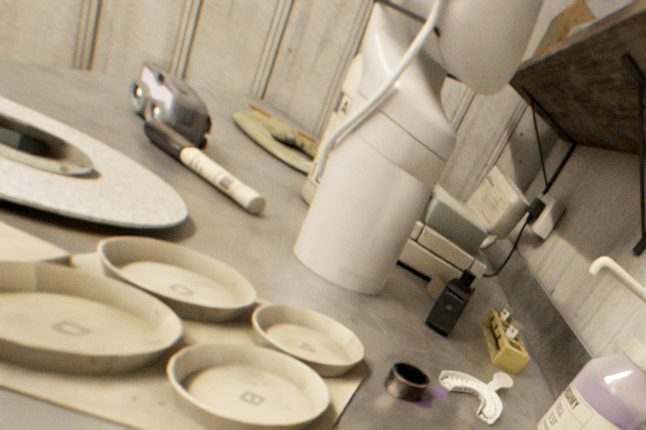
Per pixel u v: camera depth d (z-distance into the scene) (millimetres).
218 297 259
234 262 309
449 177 1016
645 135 547
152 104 380
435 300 542
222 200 374
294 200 493
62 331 176
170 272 249
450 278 591
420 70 350
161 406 181
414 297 503
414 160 353
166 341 203
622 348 493
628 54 390
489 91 350
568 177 870
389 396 306
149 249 241
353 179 347
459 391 387
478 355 492
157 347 186
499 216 816
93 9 679
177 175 355
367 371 312
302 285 349
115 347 187
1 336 147
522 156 1043
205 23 732
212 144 461
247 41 762
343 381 279
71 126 308
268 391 226
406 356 372
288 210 456
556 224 823
